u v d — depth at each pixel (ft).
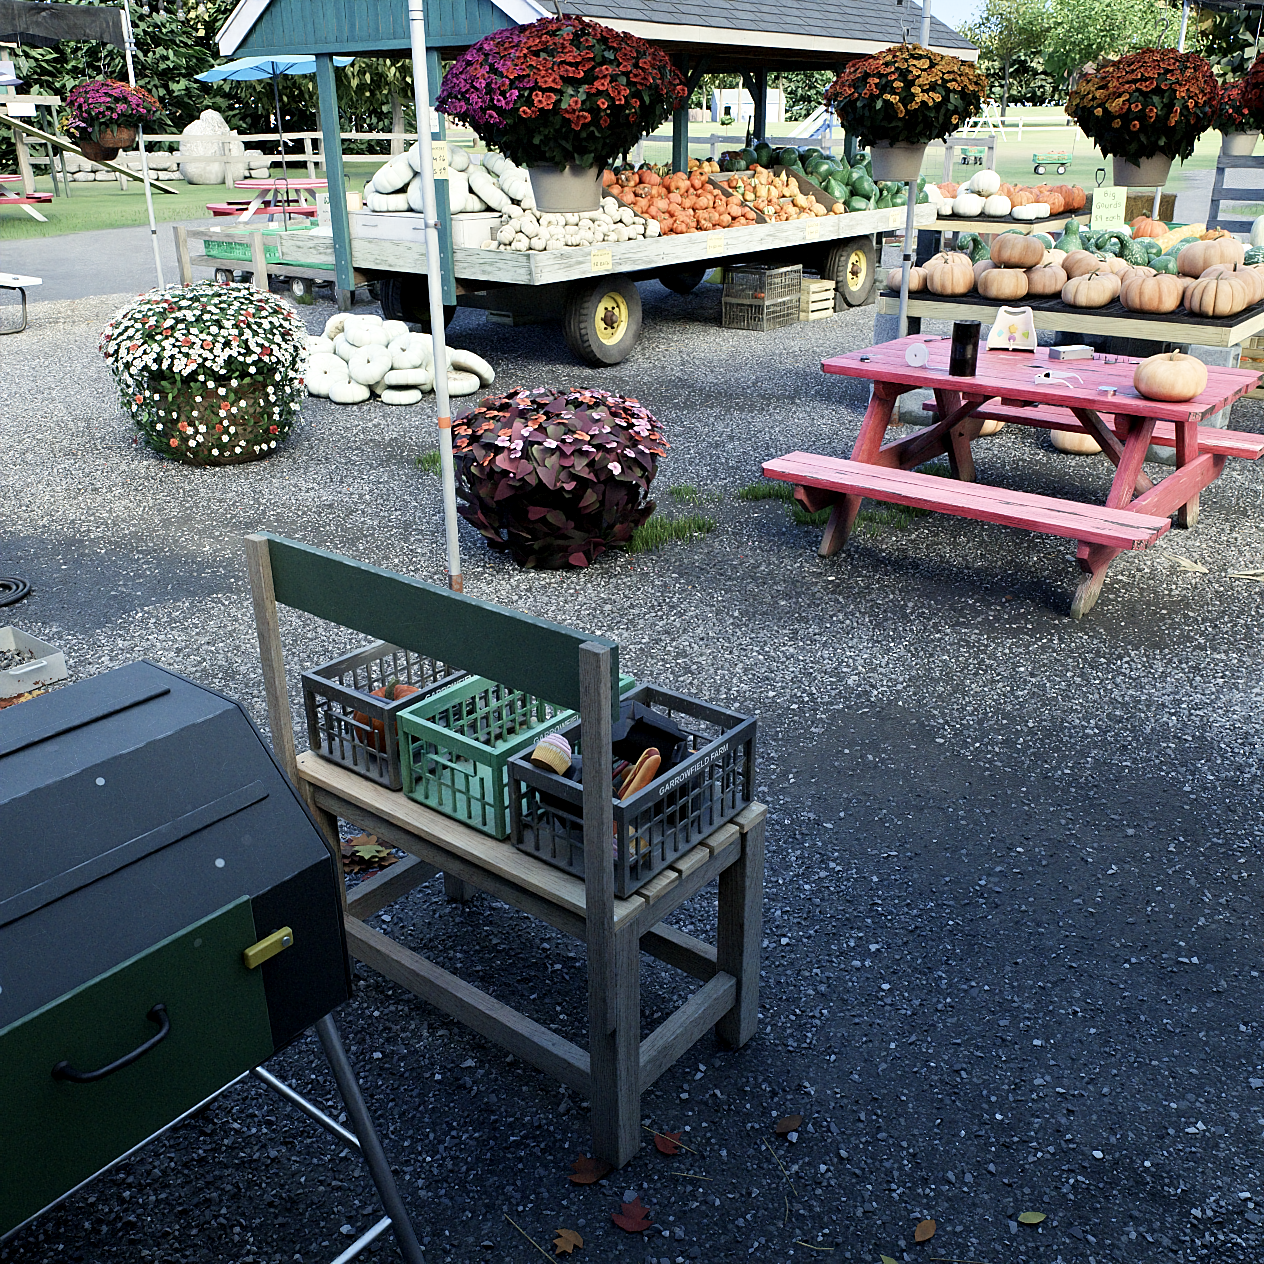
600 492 14.376
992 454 20.336
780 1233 6.195
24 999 4.011
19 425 22.671
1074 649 12.913
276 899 4.709
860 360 15.728
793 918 8.624
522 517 14.976
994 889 8.920
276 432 19.934
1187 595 14.298
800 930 8.497
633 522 15.503
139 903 4.369
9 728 4.797
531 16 21.551
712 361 28.139
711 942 8.359
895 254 49.352
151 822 4.538
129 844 4.433
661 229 27.063
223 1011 4.590
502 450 14.109
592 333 26.594
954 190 40.401
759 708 11.681
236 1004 4.633
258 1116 6.943
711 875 6.655
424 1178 6.531
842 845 9.482
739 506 17.724
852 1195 6.410
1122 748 10.899
